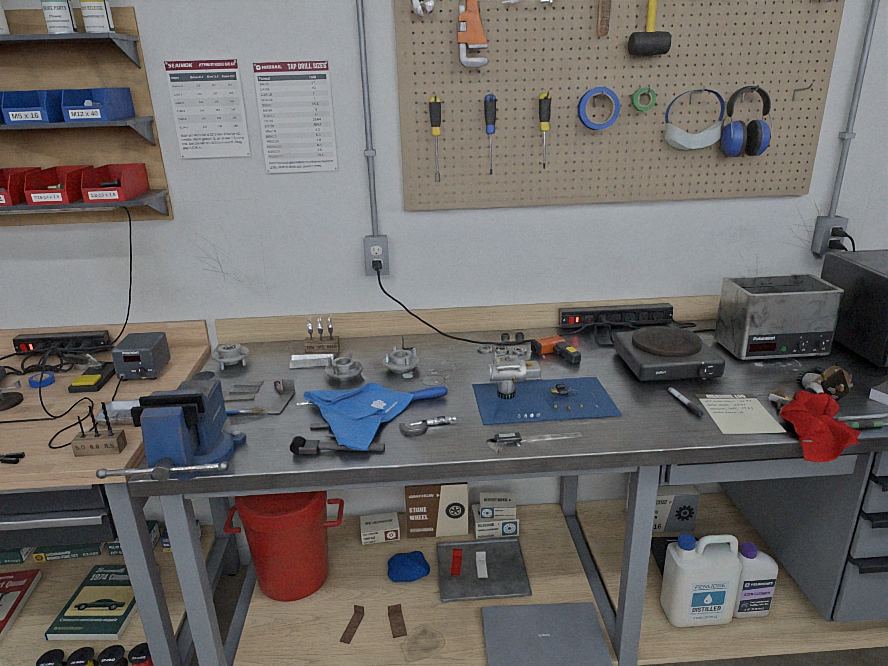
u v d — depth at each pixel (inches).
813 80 72.98
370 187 73.49
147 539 61.91
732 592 69.96
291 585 75.62
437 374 70.18
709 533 85.74
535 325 81.59
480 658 68.59
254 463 55.14
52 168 70.07
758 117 73.47
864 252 74.53
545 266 79.64
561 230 78.02
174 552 58.70
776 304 68.21
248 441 58.45
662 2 68.27
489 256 78.69
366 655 69.35
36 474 54.71
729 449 55.75
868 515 62.10
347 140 72.46
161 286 77.48
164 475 48.27
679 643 69.65
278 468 54.34
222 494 57.07
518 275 79.86
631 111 72.32
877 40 72.01
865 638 69.58
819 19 69.91
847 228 80.24
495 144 72.75
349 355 71.22
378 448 56.09
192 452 50.93
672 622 71.68
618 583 77.94
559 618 72.13
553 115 71.95
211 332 80.13
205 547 85.97
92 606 75.52
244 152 72.04
